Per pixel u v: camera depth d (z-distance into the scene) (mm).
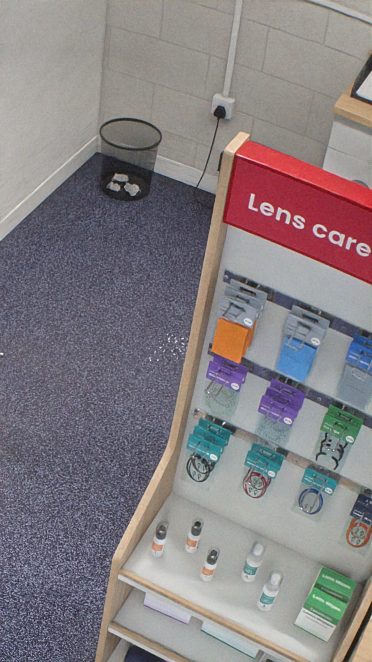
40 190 3819
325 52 3183
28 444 3096
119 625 2288
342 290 1582
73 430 3137
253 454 1925
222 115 3590
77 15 3357
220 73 3513
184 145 3879
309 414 1836
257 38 3297
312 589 1978
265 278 1658
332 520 2014
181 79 3632
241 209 1529
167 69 3628
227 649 2271
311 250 1512
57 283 3571
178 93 3693
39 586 2782
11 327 3418
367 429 1778
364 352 1618
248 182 1481
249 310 1630
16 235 3741
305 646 2009
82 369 3303
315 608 1955
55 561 2835
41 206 3866
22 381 3260
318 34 3137
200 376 1926
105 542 2881
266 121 3572
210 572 2068
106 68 3777
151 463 3066
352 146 2953
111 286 3571
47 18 3175
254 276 1668
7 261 3641
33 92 3376
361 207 1396
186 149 3889
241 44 3356
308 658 1991
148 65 3660
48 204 3876
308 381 1777
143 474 3039
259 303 1640
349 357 1613
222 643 2281
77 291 3547
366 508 1854
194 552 2143
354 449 1834
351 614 2059
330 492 1917
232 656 2260
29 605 2744
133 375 3295
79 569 2821
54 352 3348
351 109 2848
